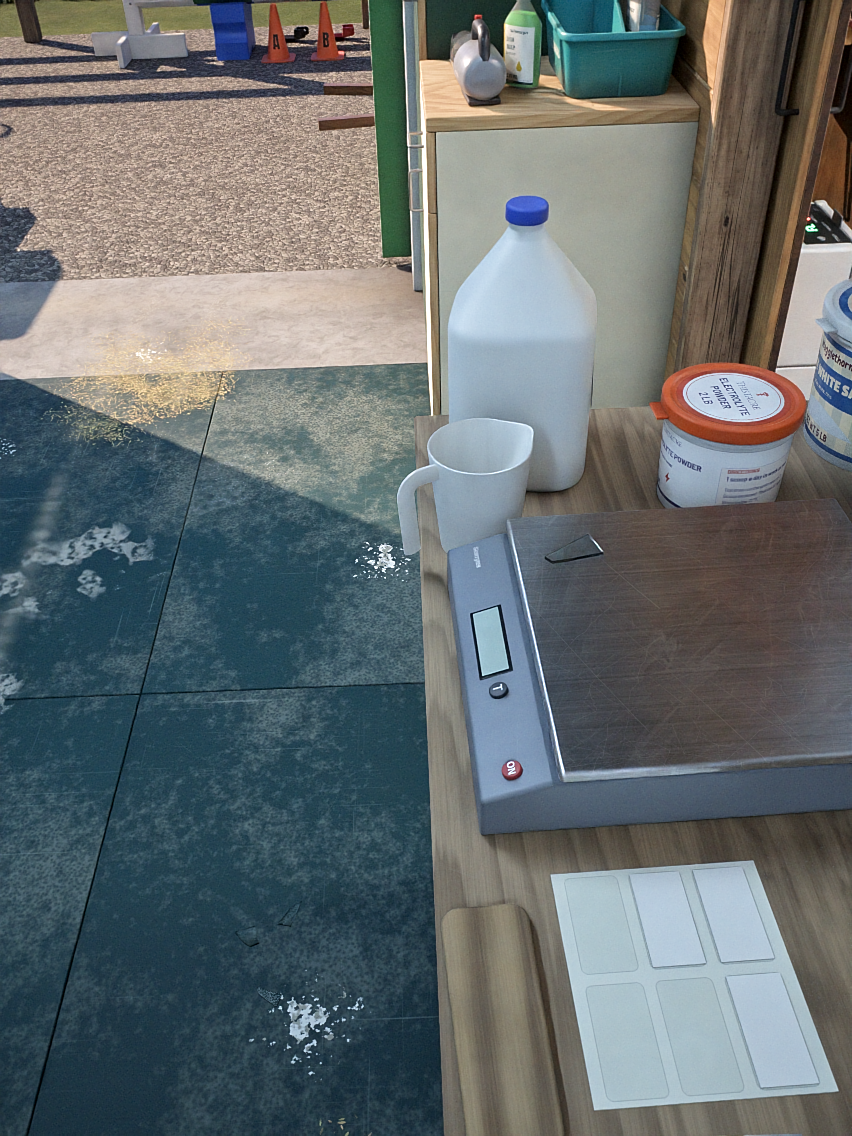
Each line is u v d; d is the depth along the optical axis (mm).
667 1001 647
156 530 2507
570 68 2142
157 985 1583
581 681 766
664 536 900
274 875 1731
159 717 2022
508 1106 591
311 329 3341
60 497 2632
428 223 2253
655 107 2118
